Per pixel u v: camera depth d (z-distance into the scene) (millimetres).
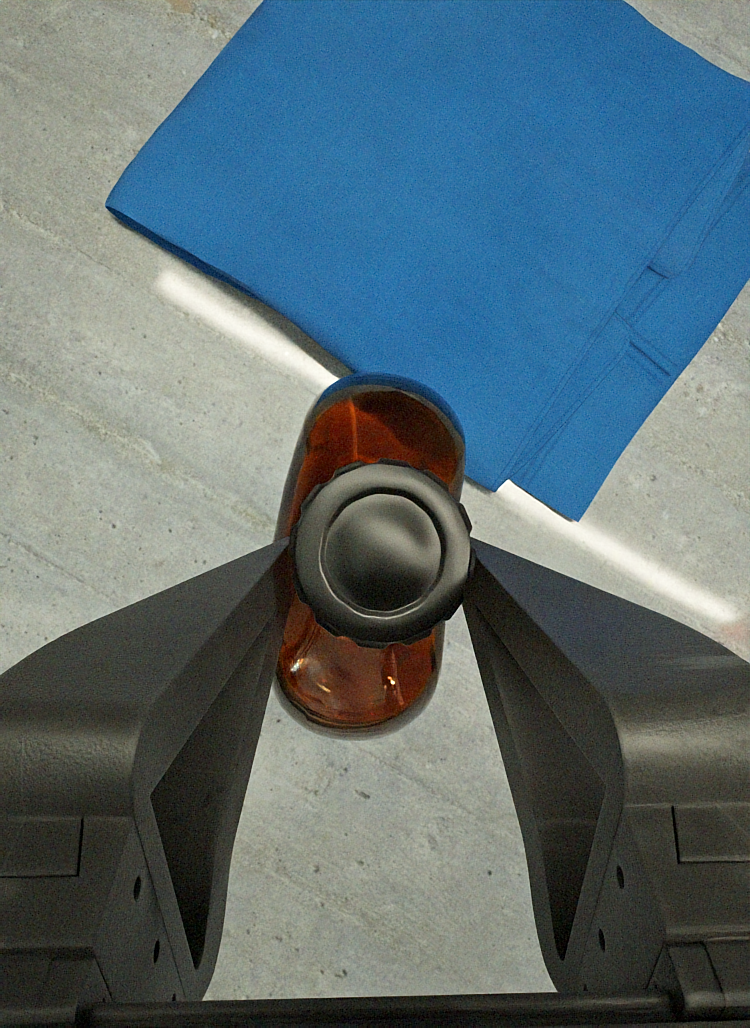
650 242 334
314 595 115
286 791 317
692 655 82
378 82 336
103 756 69
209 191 324
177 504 324
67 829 68
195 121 319
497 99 342
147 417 327
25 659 82
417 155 334
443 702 325
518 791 108
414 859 319
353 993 312
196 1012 58
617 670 79
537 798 103
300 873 315
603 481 334
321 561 116
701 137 339
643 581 336
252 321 334
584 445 335
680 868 65
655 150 343
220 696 116
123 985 66
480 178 334
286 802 317
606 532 337
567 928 96
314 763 319
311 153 333
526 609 99
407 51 340
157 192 319
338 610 115
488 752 325
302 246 326
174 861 98
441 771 323
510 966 318
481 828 322
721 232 349
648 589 336
